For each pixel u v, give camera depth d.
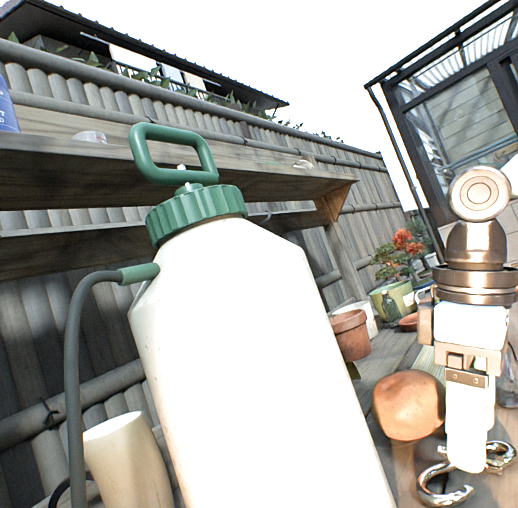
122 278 0.276
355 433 0.293
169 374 0.278
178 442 0.283
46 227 0.730
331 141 2.195
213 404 0.263
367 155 2.776
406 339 0.838
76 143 0.431
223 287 0.270
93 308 0.749
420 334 0.340
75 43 6.007
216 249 0.294
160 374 0.285
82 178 0.487
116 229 0.590
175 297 0.272
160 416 0.302
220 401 0.262
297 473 0.258
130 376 0.744
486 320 0.279
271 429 0.259
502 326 0.275
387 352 0.795
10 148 0.370
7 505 0.550
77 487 0.208
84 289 0.250
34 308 0.665
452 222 2.898
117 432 0.380
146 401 0.777
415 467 0.377
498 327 0.274
